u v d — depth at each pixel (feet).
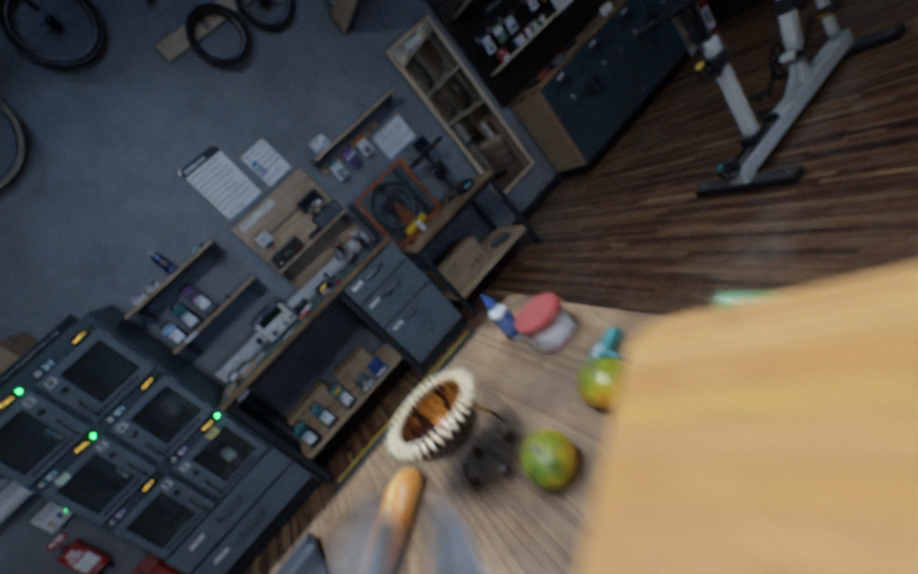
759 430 0.765
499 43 12.309
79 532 9.365
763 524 0.664
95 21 8.408
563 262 9.700
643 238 8.227
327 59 10.505
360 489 3.093
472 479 2.284
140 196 9.240
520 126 12.878
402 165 10.598
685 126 10.453
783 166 6.987
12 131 8.315
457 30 11.760
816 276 5.164
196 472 8.707
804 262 5.418
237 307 10.214
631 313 2.479
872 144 6.048
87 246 8.952
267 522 9.453
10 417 7.505
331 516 3.096
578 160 12.447
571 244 10.065
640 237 8.321
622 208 9.642
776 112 7.229
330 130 10.690
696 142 9.514
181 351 9.828
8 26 7.929
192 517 8.833
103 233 9.040
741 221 6.730
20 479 7.643
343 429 11.302
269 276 10.436
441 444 1.967
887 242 4.867
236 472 9.096
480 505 2.209
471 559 0.370
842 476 0.640
